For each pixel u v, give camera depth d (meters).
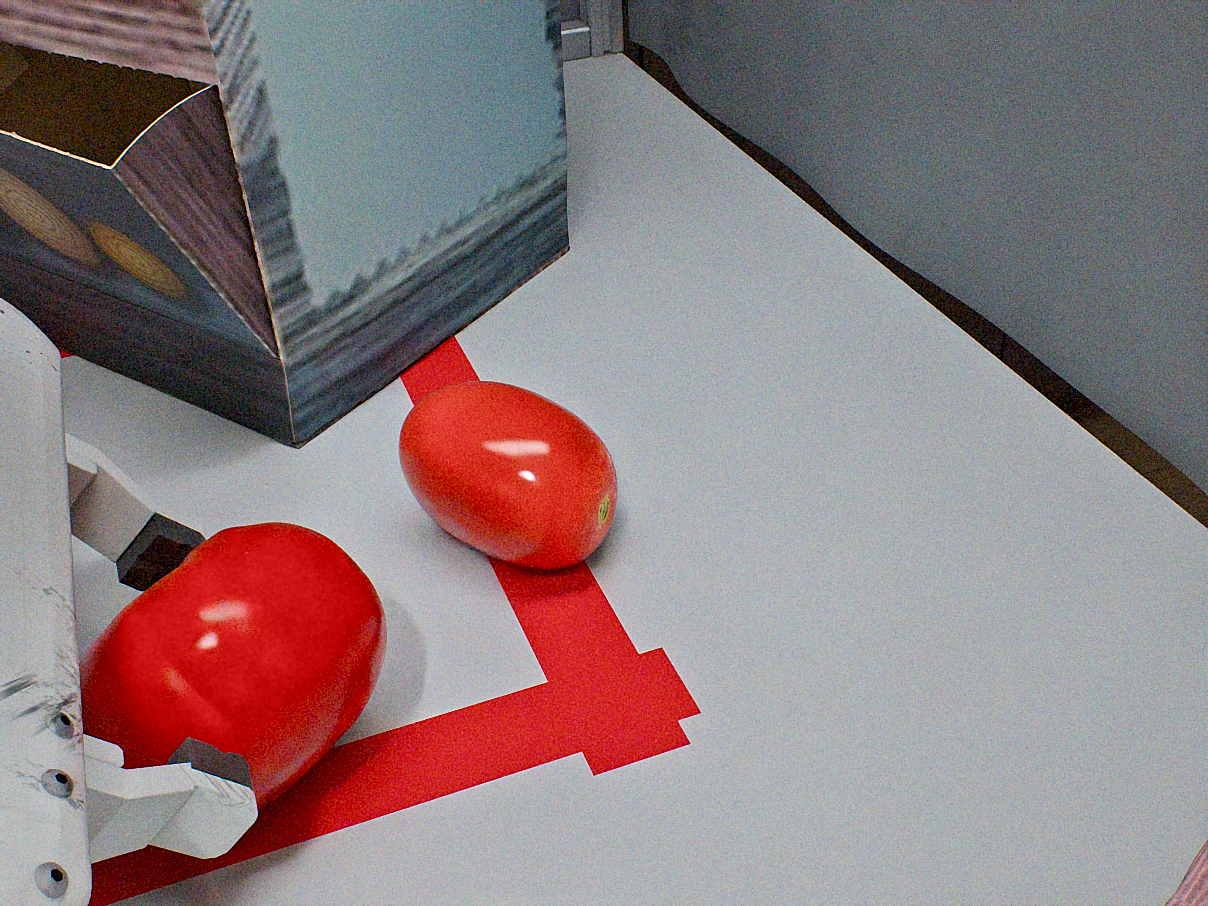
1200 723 0.343
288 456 0.459
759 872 0.311
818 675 0.363
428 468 0.386
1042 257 0.473
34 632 0.255
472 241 0.510
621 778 0.336
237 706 0.286
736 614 0.384
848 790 0.330
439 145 0.475
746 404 0.473
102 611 0.397
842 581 0.394
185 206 0.393
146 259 0.424
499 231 0.524
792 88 0.615
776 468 0.441
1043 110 0.453
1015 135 0.470
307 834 0.326
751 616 0.383
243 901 0.311
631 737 0.347
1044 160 0.459
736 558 0.404
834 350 0.500
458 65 0.471
